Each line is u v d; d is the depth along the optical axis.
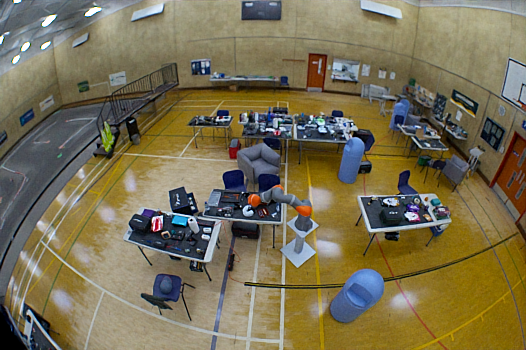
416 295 2.329
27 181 3.122
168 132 6.483
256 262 2.996
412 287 2.468
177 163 5.048
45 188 3.190
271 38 9.440
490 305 1.588
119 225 3.138
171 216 2.706
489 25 3.550
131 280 2.291
